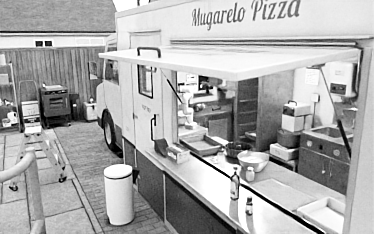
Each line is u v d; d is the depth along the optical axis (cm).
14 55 694.0
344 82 341.2
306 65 109.6
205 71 110.0
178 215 302.9
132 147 406.5
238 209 177.9
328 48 129.3
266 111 416.8
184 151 246.2
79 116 791.1
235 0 189.1
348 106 362.6
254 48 162.6
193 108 457.0
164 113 302.8
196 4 228.3
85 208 371.4
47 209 369.6
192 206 273.8
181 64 125.3
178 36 258.6
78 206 375.4
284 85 423.7
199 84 470.0
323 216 185.1
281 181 233.0
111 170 331.7
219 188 203.2
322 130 371.1
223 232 233.6
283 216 170.3
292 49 140.7
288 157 383.2
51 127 721.2
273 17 163.6
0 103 682.4
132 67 368.7
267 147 431.5
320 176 341.3
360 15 123.3
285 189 218.6
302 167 362.2
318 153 340.2
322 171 333.0
